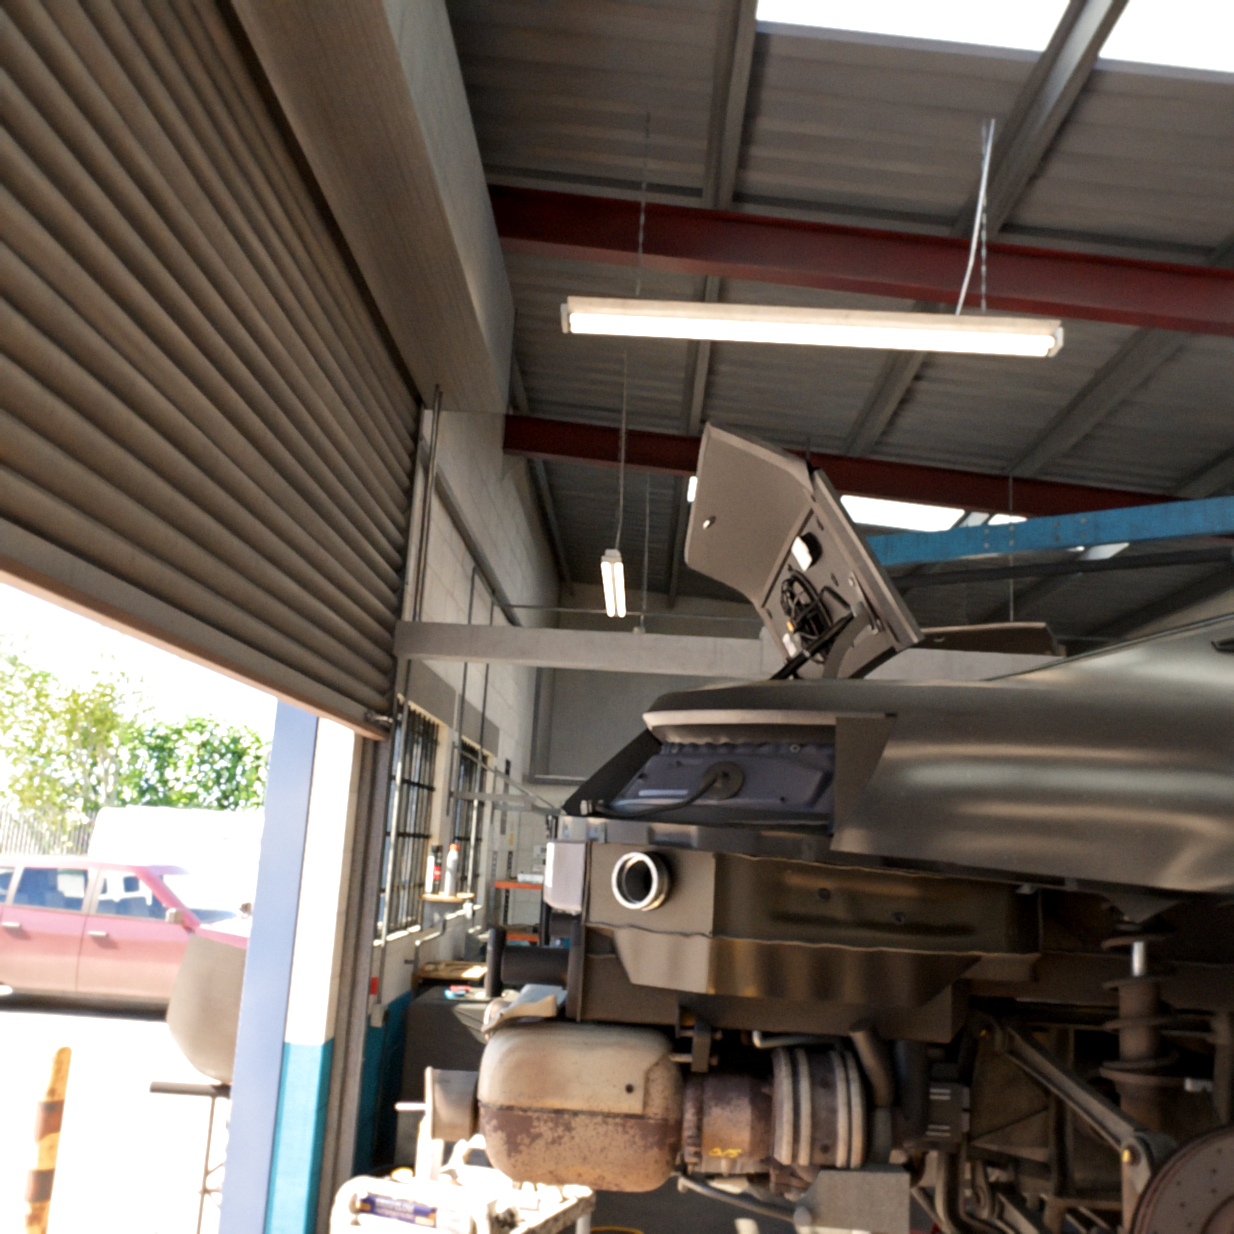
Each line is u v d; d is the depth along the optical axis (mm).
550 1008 1704
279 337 3237
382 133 3102
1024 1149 2056
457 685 7020
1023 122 4768
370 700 4472
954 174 5223
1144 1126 1590
